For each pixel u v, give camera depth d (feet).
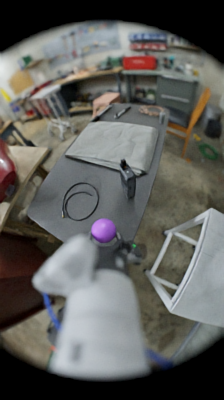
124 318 0.192
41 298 2.296
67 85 5.627
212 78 2.332
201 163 3.747
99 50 3.334
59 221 1.322
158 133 1.585
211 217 1.034
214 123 3.720
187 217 3.149
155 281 1.686
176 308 0.753
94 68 4.583
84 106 6.467
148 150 1.404
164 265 2.780
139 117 1.865
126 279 0.347
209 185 3.331
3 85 6.360
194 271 0.871
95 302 0.231
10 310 1.288
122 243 0.724
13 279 1.265
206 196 3.220
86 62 4.261
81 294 0.264
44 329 2.379
